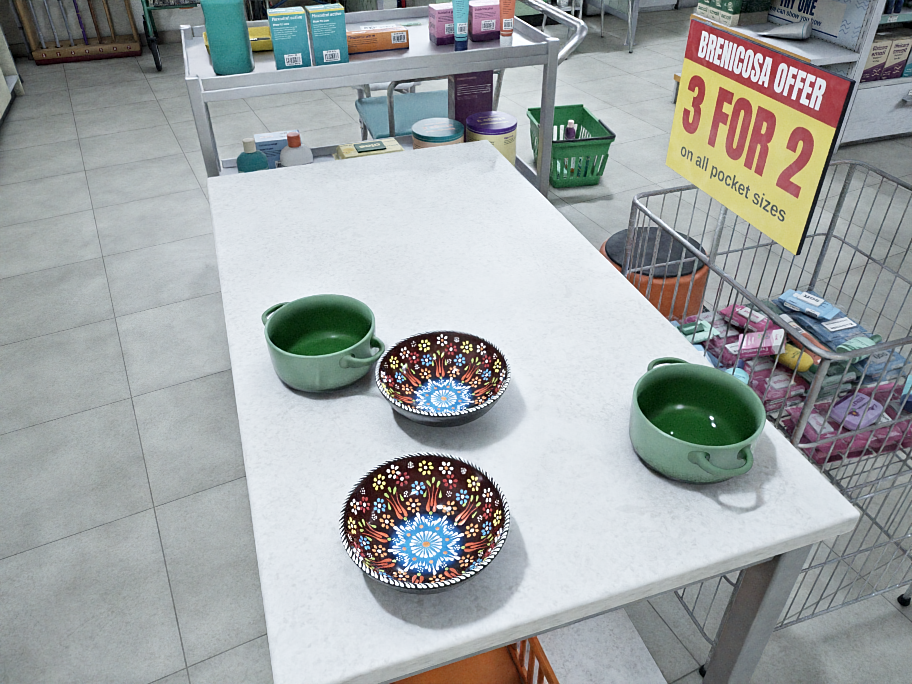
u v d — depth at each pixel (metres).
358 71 1.487
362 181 1.400
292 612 0.653
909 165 3.279
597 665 1.221
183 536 1.658
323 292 1.082
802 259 2.621
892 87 3.277
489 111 1.827
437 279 1.108
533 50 1.580
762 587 0.828
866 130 3.377
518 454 0.808
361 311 0.935
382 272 1.127
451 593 0.667
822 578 1.548
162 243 2.776
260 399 0.888
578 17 5.431
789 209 0.909
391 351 0.873
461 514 0.718
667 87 4.215
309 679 0.603
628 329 0.997
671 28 5.308
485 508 0.704
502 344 0.973
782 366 1.338
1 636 1.462
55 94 4.248
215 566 1.591
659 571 0.683
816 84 0.829
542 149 1.729
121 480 1.798
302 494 0.765
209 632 1.464
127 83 4.402
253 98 4.146
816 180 0.858
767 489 0.763
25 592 1.544
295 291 1.085
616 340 0.977
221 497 1.750
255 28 1.722
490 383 0.867
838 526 0.734
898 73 3.269
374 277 1.115
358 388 0.903
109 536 1.660
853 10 3.104
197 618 1.489
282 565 0.694
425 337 0.899
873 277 2.517
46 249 2.749
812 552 1.601
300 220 1.272
